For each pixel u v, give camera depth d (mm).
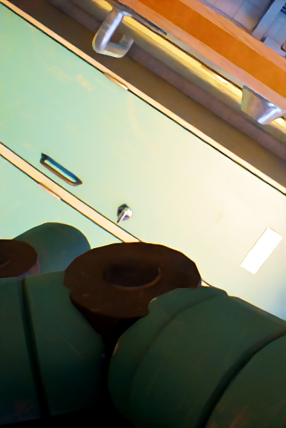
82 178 1009
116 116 990
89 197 1014
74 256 174
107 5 1397
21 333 73
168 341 72
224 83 1411
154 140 993
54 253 167
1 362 69
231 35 462
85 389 75
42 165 970
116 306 79
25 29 976
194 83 1415
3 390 68
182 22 462
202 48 464
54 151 1005
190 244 1016
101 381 76
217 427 60
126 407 73
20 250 158
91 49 1081
